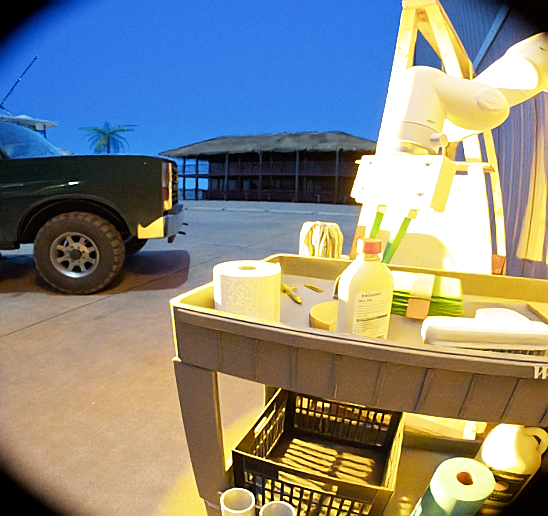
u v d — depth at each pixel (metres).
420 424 0.980
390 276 0.410
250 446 0.680
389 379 0.368
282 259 0.878
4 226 2.388
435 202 0.345
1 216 2.354
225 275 0.490
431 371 0.343
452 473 0.490
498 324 0.412
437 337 0.415
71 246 2.622
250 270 0.521
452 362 0.329
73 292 2.684
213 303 0.594
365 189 0.434
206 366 0.478
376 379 0.375
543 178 1.582
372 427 0.830
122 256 2.841
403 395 0.365
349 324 0.412
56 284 2.615
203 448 0.542
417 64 13.340
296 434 0.932
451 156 1.573
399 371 0.361
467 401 0.331
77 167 2.452
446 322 0.429
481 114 0.343
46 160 2.374
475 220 0.792
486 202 0.764
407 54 0.803
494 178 1.448
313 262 0.849
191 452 0.561
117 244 2.711
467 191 0.806
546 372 0.286
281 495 0.581
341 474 0.752
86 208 2.986
